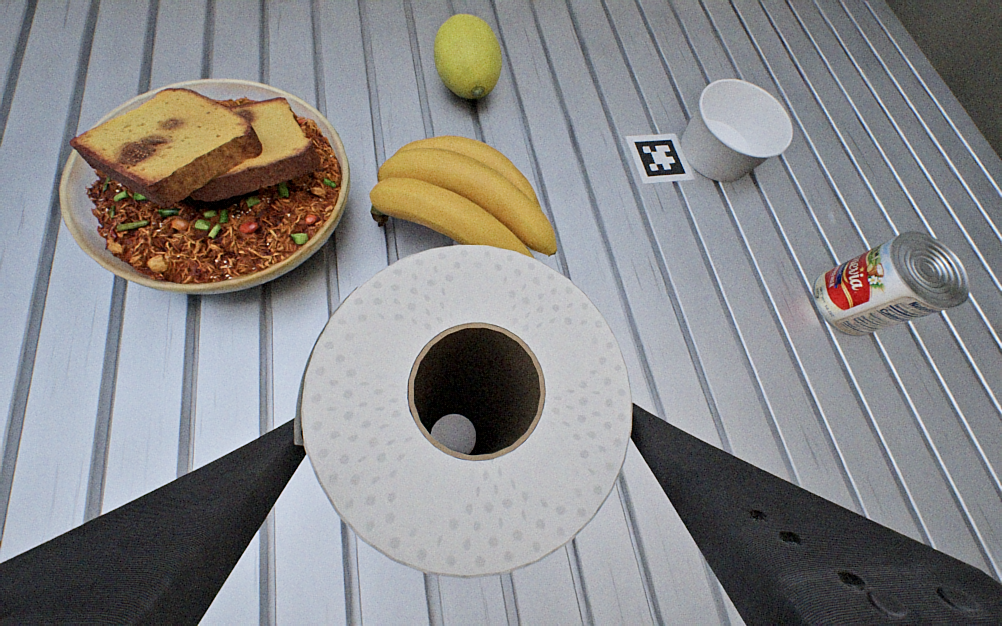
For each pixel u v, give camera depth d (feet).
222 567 0.268
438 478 0.371
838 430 1.332
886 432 1.359
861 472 1.293
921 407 1.416
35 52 1.351
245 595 0.937
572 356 0.435
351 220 1.319
